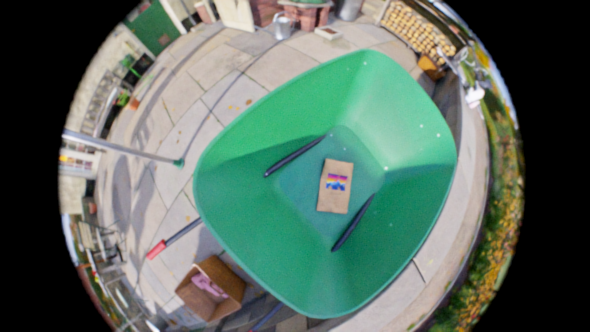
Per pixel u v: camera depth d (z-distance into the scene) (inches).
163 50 40.29
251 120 11.21
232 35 37.61
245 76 34.97
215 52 36.60
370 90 15.67
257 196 16.12
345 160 19.68
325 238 18.63
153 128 34.24
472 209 27.42
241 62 35.59
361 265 12.99
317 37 36.75
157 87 36.11
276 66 35.21
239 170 14.14
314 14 27.06
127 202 32.15
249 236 11.87
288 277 11.35
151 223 31.71
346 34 37.40
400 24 25.91
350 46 36.46
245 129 11.49
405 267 10.30
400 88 12.94
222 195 12.26
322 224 19.08
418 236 10.15
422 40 24.21
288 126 14.81
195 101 34.63
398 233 12.51
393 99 14.43
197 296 26.42
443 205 10.67
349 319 9.65
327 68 11.30
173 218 31.91
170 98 35.11
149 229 31.52
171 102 34.92
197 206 9.96
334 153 19.75
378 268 11.21
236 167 13.69
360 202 19.25
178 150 33.39
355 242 16.20
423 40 24.68
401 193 16.08
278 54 35.73
